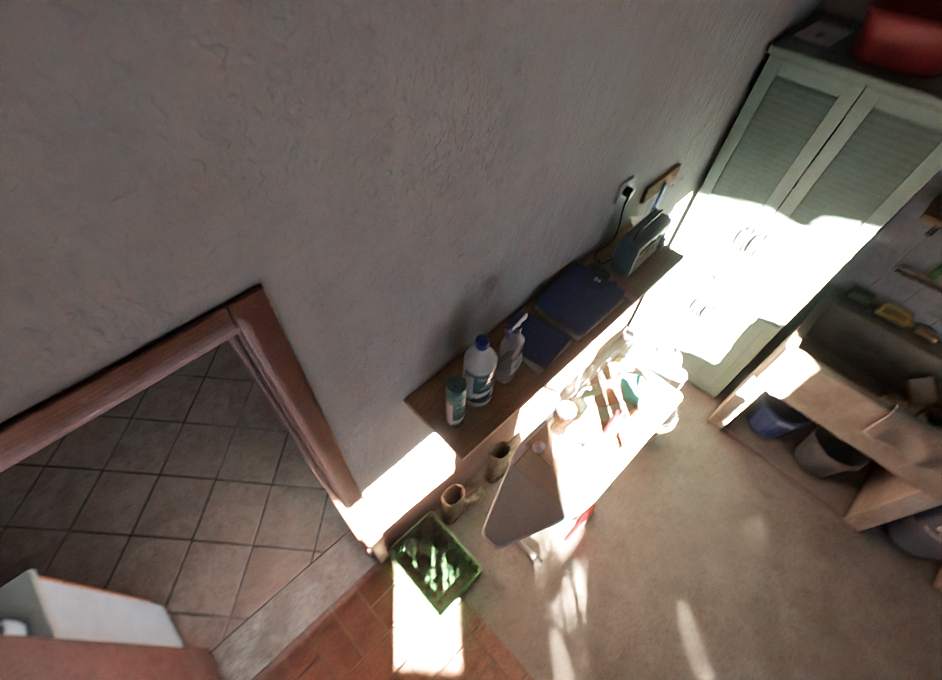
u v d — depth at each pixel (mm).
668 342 3020
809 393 2281
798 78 1773
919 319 2317
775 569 2456
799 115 1837
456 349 1474
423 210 945
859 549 2527
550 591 2370
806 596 2386
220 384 3033
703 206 2325
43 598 1557
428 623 2275
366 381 1200
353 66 647
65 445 2767
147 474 2676
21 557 2412
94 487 2626
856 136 1749
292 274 801
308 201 732
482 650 2215
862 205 1849
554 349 1511
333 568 2409
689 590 2387
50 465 2696
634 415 1937
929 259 2158
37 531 2486
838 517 2623
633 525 2571
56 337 587
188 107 535
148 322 663
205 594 2326
